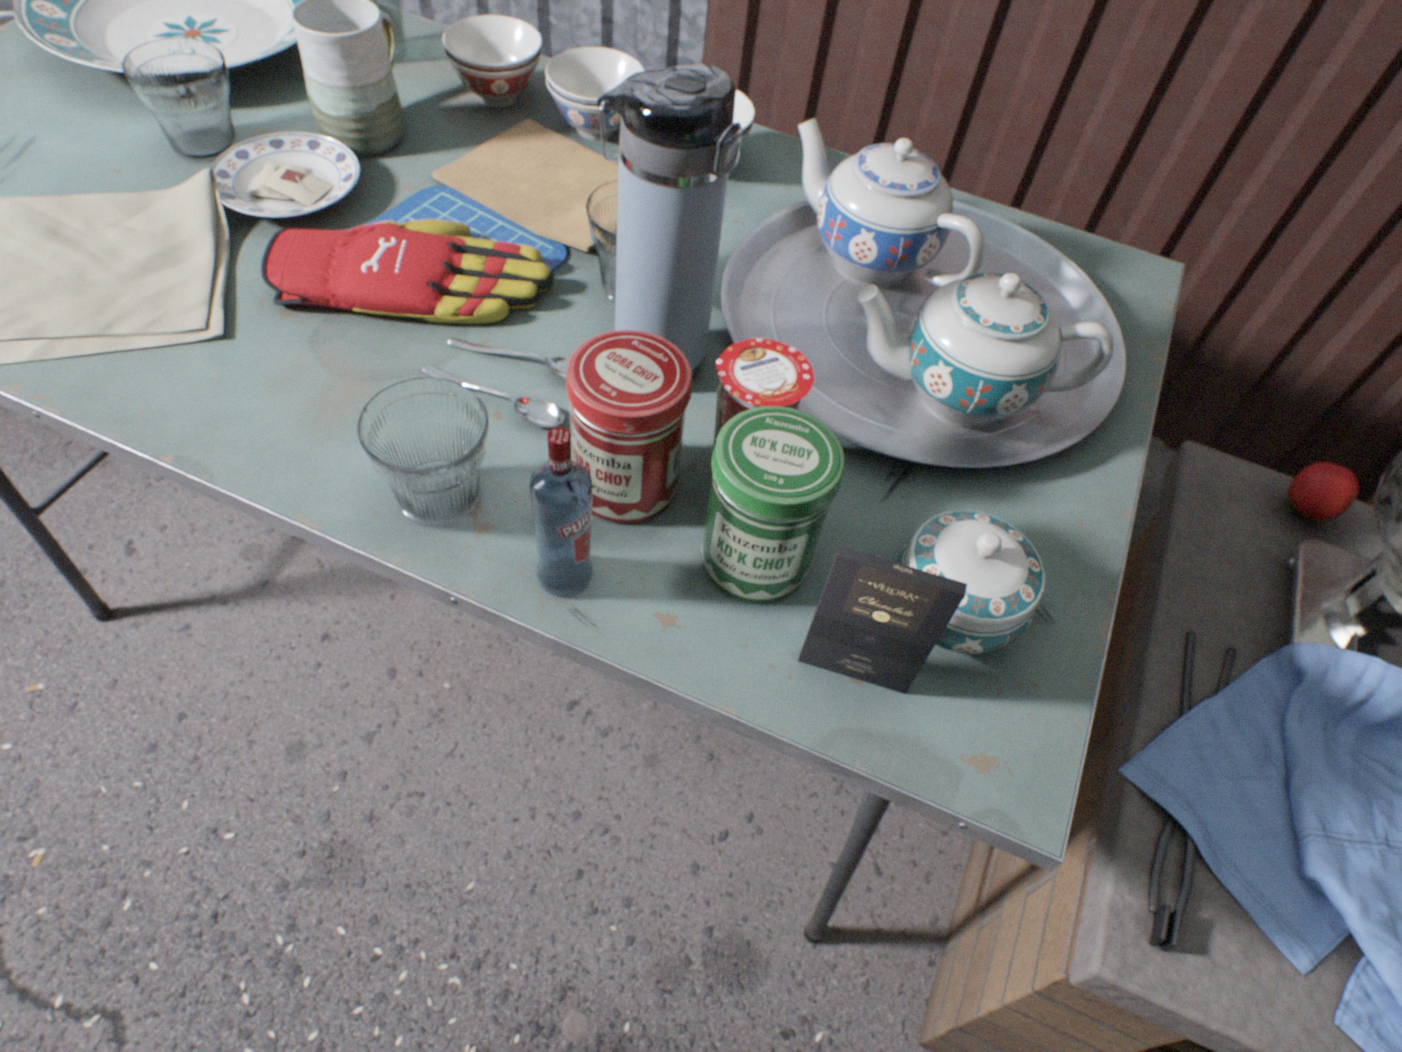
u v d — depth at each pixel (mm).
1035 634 698
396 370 798
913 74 1467
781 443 618
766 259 922
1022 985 910
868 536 738
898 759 631
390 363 802
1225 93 1295
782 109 1581
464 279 832
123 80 1010
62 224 862
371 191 937
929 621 582
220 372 780
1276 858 777
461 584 681
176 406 754
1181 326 1574
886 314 757
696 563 709
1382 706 829
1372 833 786
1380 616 890
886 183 828
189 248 855
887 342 775
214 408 757
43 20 998
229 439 740
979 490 776
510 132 1008
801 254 932
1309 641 869
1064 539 753
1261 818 796
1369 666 834
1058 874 941
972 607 620
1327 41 1222
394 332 824
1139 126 1378
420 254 832
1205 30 1266
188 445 733
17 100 972
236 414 755
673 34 1569
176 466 720
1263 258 1455
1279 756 832
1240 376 1597
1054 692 671
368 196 932
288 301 817
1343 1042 700
